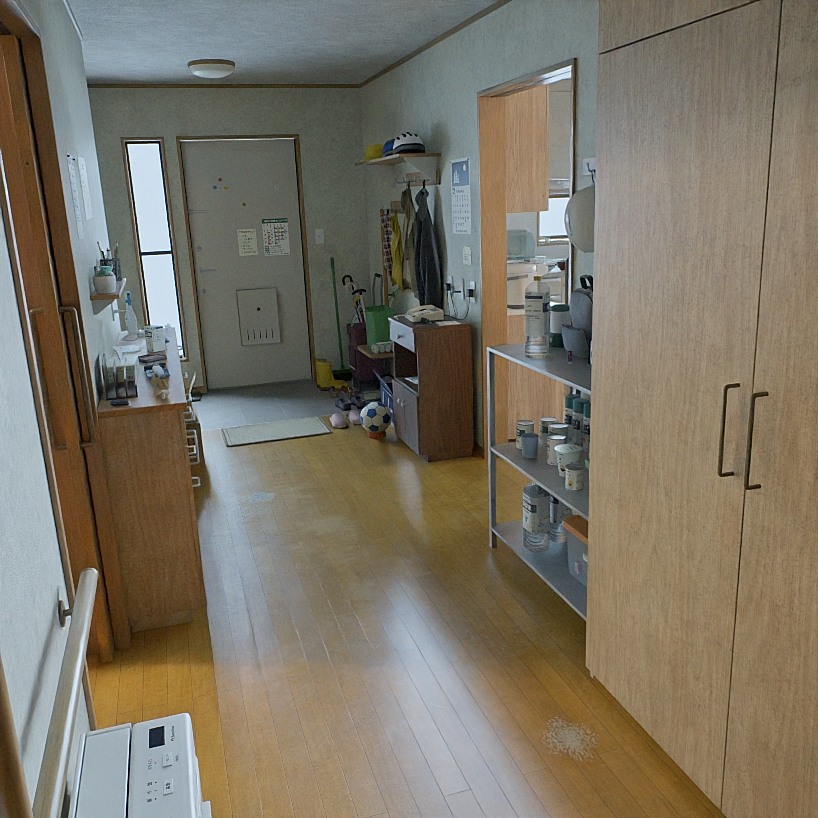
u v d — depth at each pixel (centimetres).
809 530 151.8
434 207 494.7
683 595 194.1
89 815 125.6
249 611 299.5
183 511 282.7
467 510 386.6
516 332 456.7
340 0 360.5
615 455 217.2
